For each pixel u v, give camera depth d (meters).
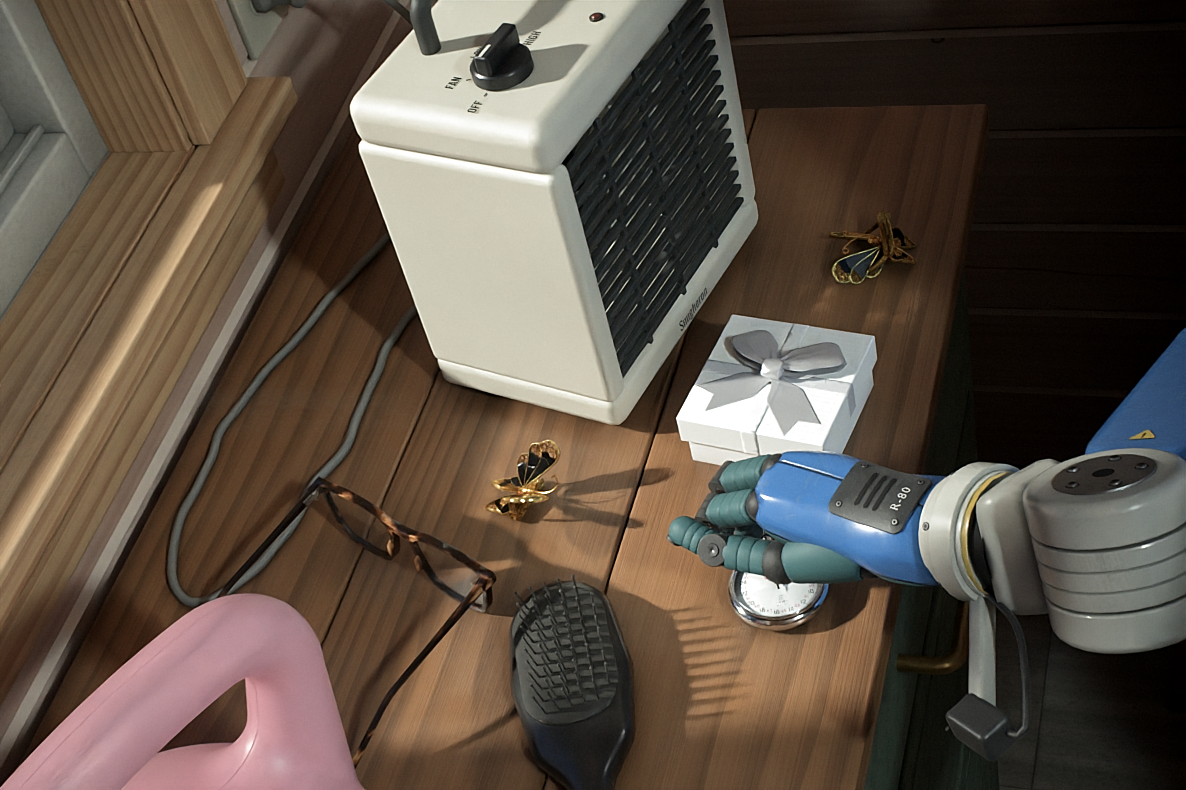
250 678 0.741
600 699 0.931
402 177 1.006
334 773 0.773
